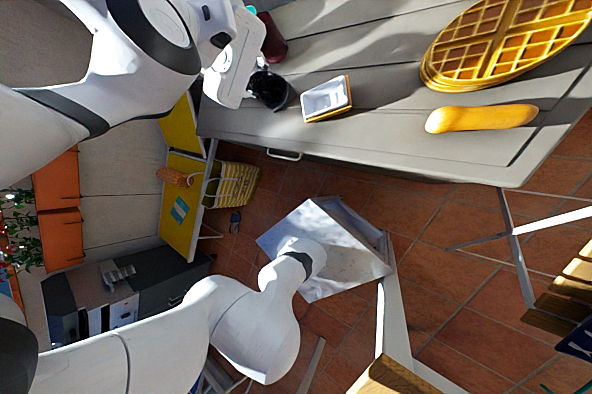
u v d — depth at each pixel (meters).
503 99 0.274
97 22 0.159
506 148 0.277
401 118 0.348
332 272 0.548
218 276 0.355
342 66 0.399
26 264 0.950
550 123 0.254
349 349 1.020
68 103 0.178
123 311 1.033
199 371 0.176
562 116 0.248
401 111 0.349
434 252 0.761
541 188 0.588
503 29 0.246
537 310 0.333
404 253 0.823
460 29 0.267
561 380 0.603
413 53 0.328
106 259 1.396
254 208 1.335
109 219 1.288
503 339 0.670
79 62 0.877
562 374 0.601
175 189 1.356
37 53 0.779
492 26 0.250
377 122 0.371
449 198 0.717
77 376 0.118
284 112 0.494
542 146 0.260
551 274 0.593
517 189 0.616
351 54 0.386
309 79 0.444
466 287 0.714
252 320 0.253
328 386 1.123
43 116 0.112
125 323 1.084
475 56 0.261
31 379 0.073
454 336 0.750
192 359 0.171
